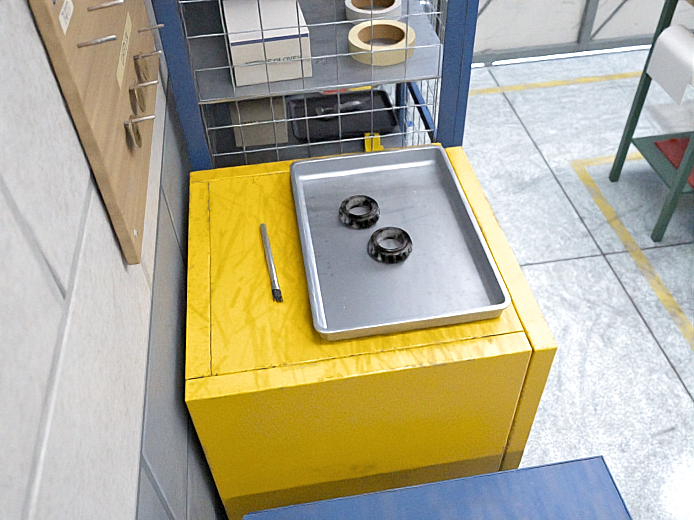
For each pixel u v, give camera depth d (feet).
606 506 2.763
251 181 3.340
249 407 2.521
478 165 9.260
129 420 1.841
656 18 11.119
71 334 1.460
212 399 2.447
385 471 3.057
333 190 3.253
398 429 2.808
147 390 2.105
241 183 3.331
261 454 2.779
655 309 7.316
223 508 3.389
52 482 1.246
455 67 3.341
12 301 1.168
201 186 3.324
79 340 1.508
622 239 8.114
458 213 3.084
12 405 1.113
